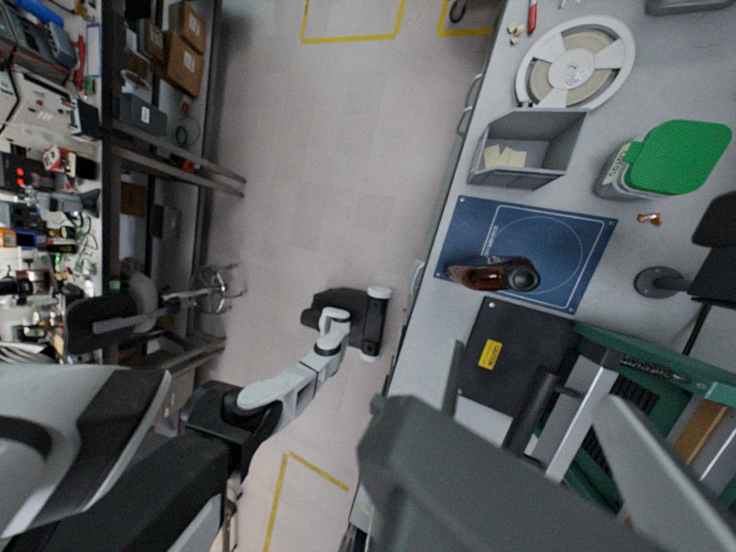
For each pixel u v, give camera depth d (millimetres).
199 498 297
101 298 934
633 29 288
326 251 1468
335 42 1294
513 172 298
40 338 1189
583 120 260
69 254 1016
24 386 80
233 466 394
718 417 173
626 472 63
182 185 1580
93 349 963
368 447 58
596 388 191
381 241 1334
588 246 326
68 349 876
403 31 1167
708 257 150
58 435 81
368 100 1267
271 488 1905
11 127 819
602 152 311
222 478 334
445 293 403
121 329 1038
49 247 941
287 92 1434
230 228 1732
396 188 1269
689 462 182
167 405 1495
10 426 70
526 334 357
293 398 569
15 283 819
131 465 308
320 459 1684
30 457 69
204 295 1786
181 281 1702
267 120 1509
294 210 1516
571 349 333
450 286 399
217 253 1810
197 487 302
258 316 1735
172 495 279
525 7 321
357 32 1246
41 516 86
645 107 292
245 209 1660
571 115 268
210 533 310
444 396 74
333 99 1336
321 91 1356
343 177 1370
